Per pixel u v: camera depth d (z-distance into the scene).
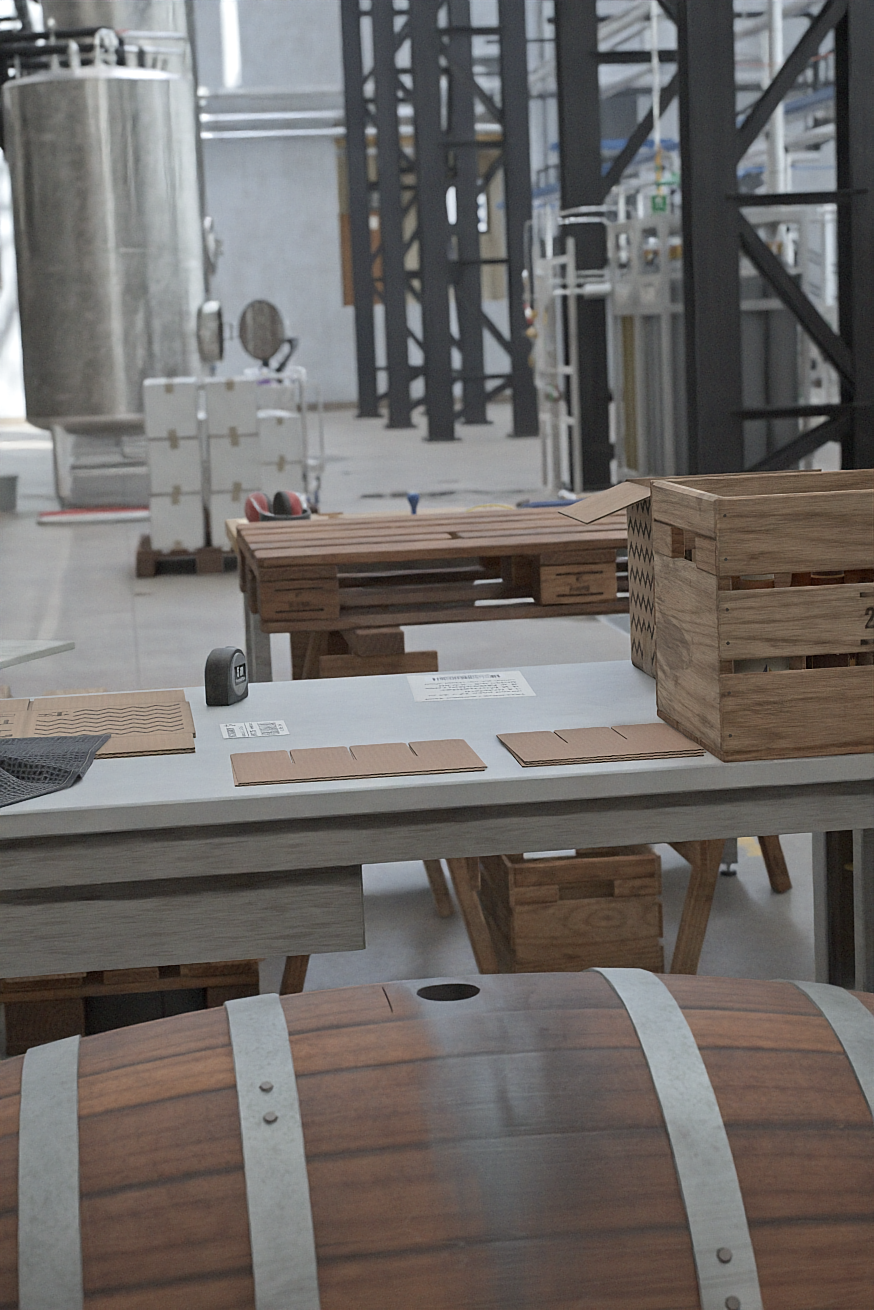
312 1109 1.767
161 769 2.494
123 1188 1.722
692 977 1.991
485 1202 1.705
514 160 25.552
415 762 2.450
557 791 2.377
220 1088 1.795
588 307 17.566
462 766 2.418
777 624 2.385
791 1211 1.730
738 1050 1.845
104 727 2.738
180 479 12.749
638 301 16.167
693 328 14.144
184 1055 1.844
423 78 25.303
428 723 2.709
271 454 15.290
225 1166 1.727
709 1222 1.711
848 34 14.033
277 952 2.449
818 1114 1.796
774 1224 1.722
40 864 2.356
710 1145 1.754
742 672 2.415
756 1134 1.770
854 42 13.724
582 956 4.558
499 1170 1.723
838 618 2.393
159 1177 1.725
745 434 15.699
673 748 2.457
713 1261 1.695
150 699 2.933
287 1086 1.786
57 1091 1.822
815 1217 1.732
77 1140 1.763
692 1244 1.701
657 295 15.585
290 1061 1.813
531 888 4.526
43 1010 4.345
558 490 17.247
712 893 4.541
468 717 2.739
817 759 2.411
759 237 13.829
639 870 4.551
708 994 1.940
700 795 2.440
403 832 2.402
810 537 2.378
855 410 14.028
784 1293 1.698
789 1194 1.740
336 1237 1.685
